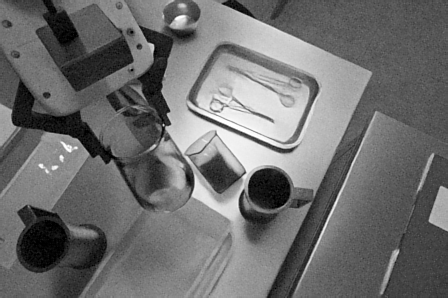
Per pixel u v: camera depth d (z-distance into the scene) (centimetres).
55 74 24.4
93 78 20.0
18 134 62.5
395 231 59.8
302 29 179.6
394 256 58.2
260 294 54.3
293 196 46.2
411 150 65.2
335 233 59.6
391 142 65.8
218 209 59.1
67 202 59.4
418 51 175.1
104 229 57.8
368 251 58.6
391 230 59.9
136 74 27.8
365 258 58.2
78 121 28.3
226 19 73.5
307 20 181.7
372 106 163.8
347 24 181.0
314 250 58.6
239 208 58.6
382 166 64.0
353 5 185.5
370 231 59.8
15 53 22.7
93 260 54.9
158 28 72.6
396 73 170.4
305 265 58.1
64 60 18.4
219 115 65.3
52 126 27.7
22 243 44.2
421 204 60.3
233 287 54.6
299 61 69.8
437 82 168.7
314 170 61.6
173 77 68.3
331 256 58.3
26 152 62.6
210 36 71.9
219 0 186.2
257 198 58.5
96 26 19.7
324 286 56.6
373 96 165.7
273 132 64.1
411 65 172.1
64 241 55.6
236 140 63.6
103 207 59.1
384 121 67.3
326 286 56.6
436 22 181.7
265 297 54.2
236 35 72.0
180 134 64.0
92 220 58.3
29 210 45.9
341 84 68.0
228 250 55.2
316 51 70.7
